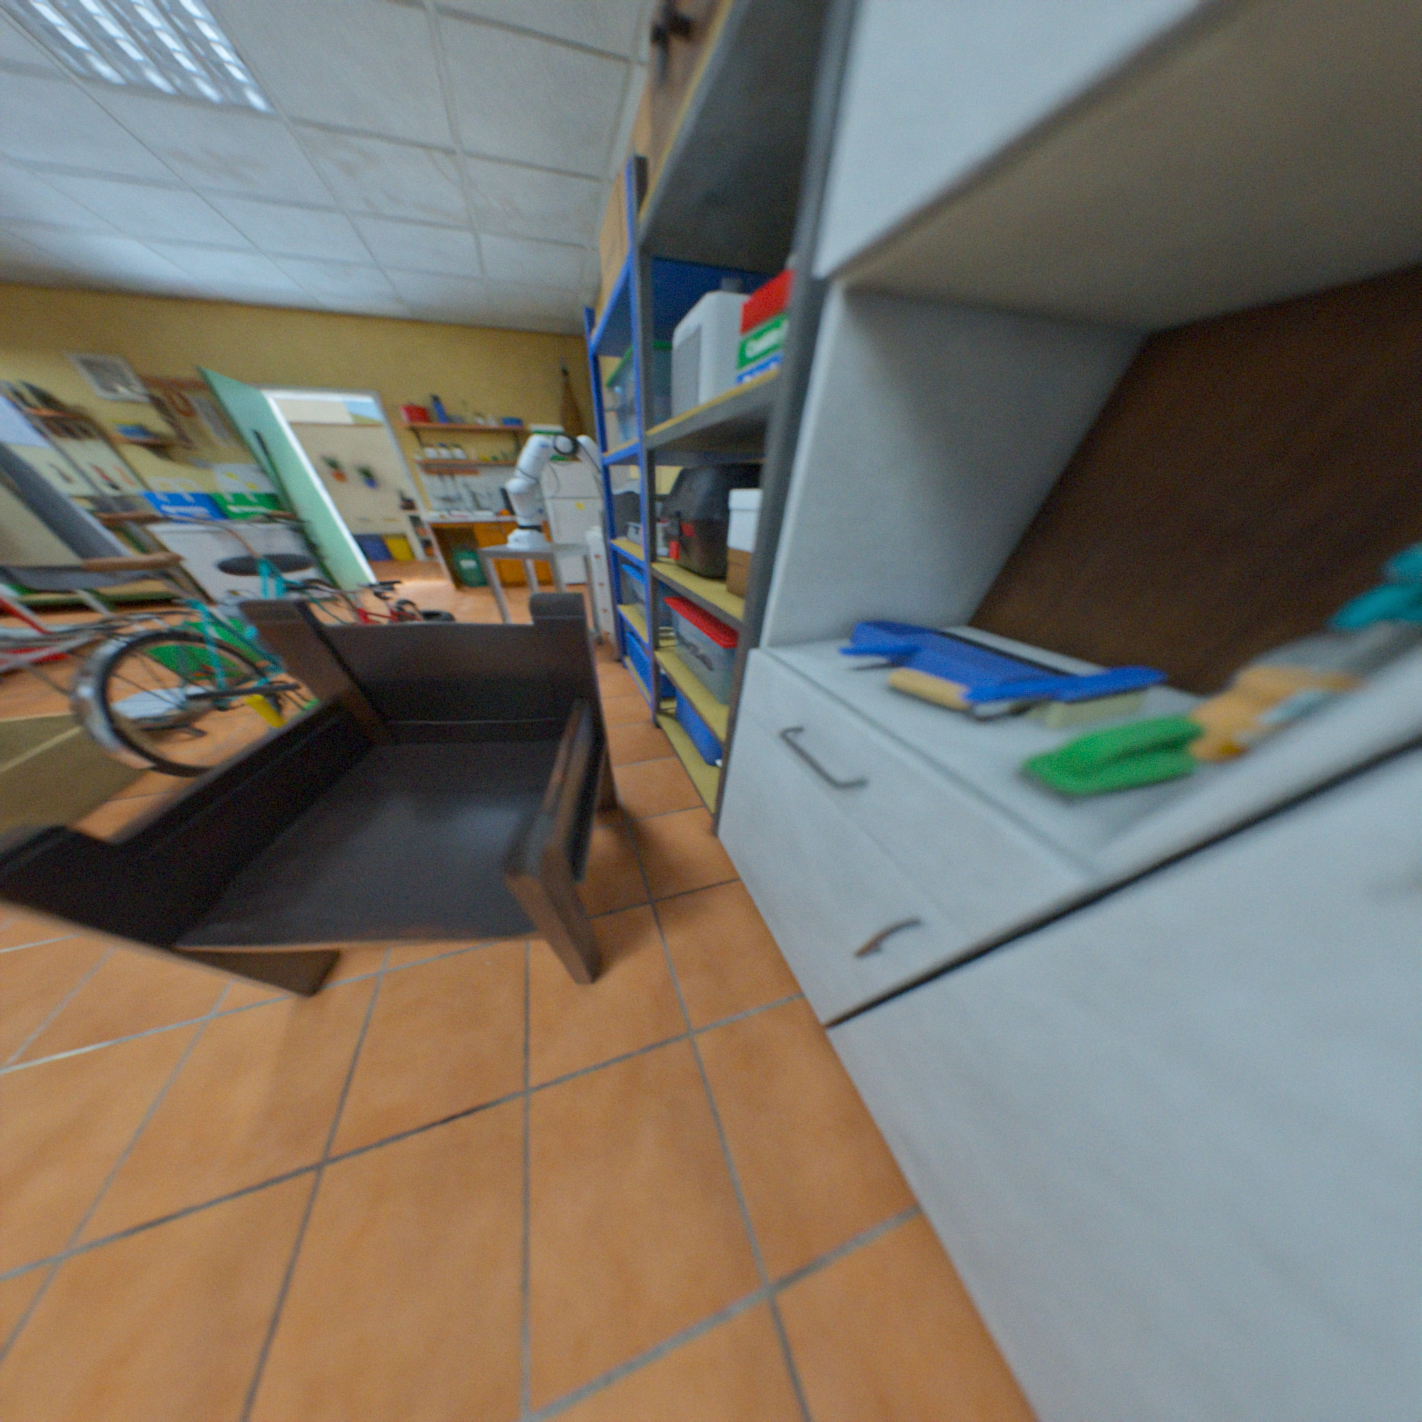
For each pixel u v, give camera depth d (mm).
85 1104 654
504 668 856
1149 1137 253
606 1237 536
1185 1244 247
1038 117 203
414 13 1112
